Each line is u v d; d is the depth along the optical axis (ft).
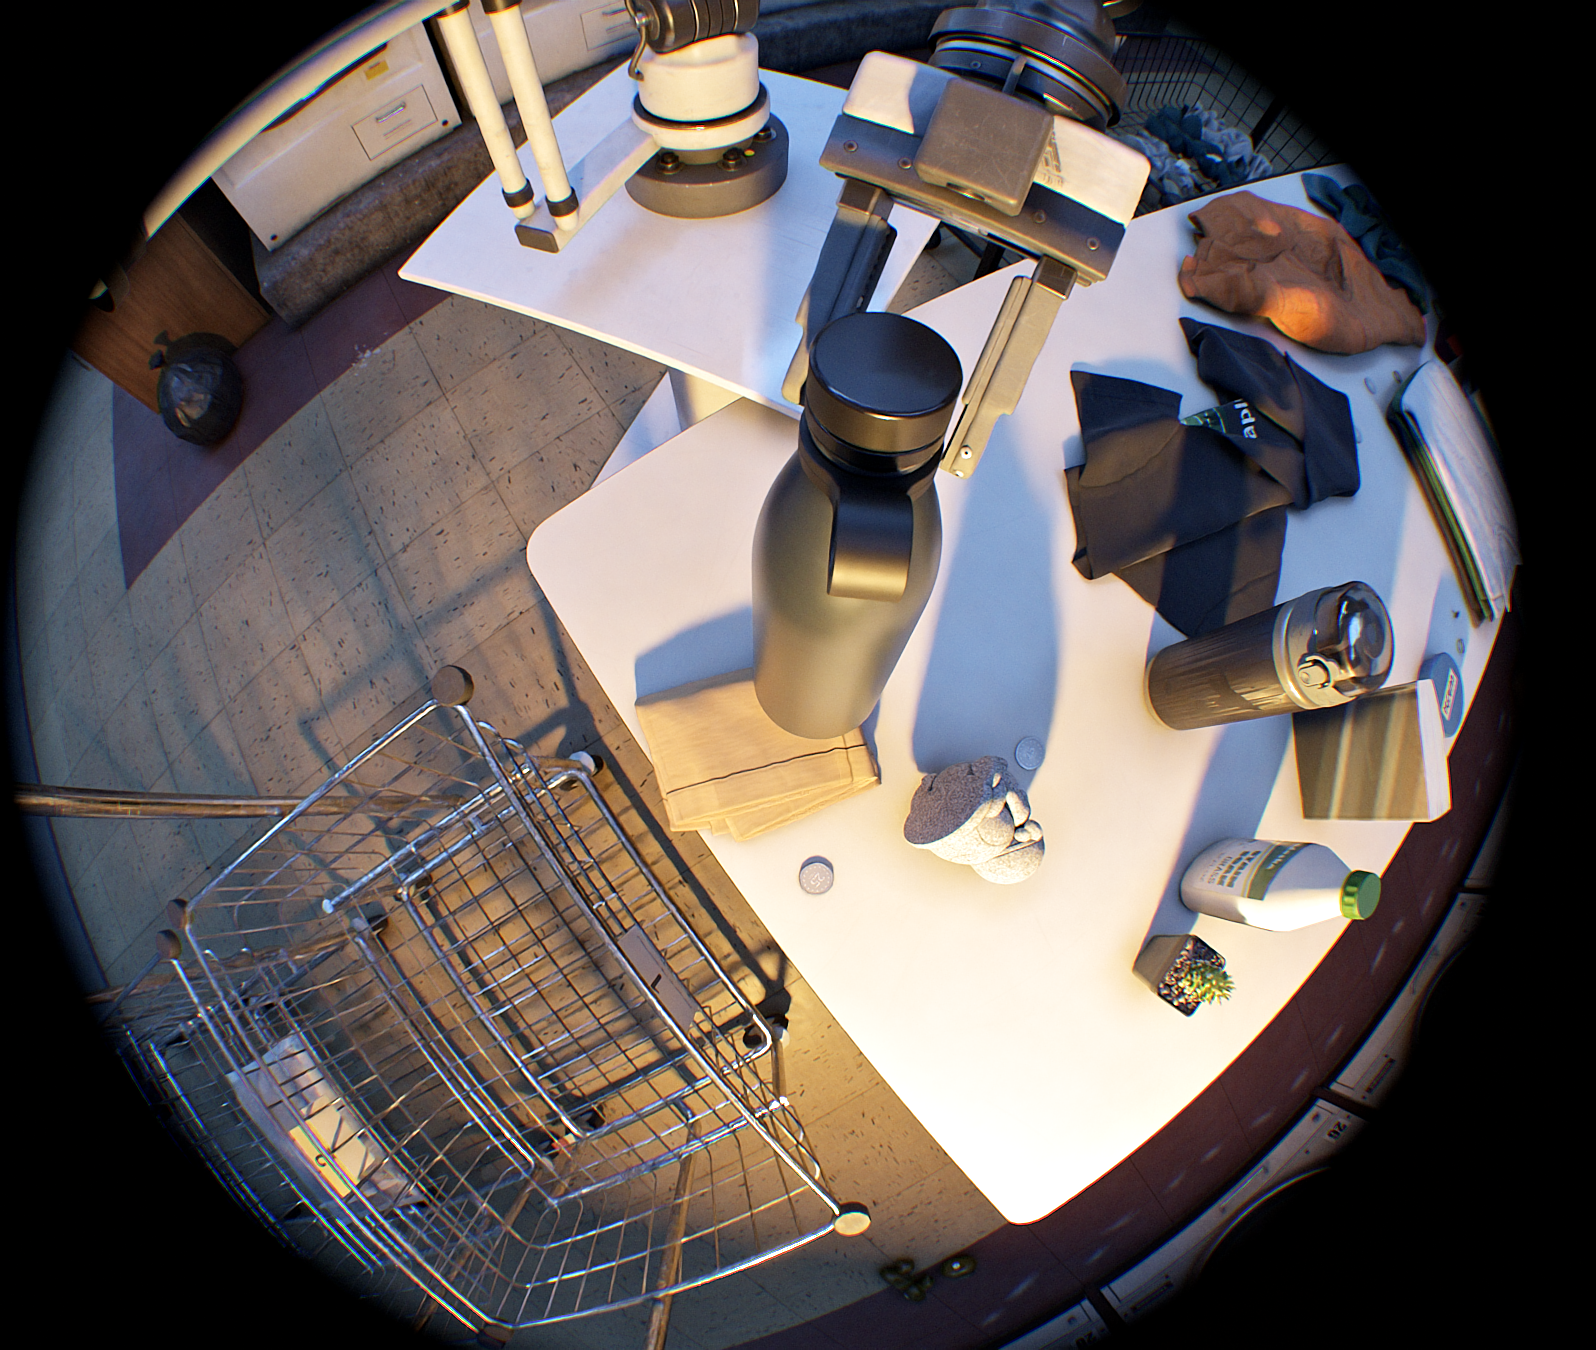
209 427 4.473
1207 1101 3.928
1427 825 4.288
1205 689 1.348
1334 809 1.439
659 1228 3.795
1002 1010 1.518
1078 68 0.418
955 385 0.605
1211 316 1.880
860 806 1.605
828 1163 3.927
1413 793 1.094
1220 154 3.697
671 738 1.580
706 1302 3.638
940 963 1.541
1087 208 0.515
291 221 4.152
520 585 4.588
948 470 0.743
